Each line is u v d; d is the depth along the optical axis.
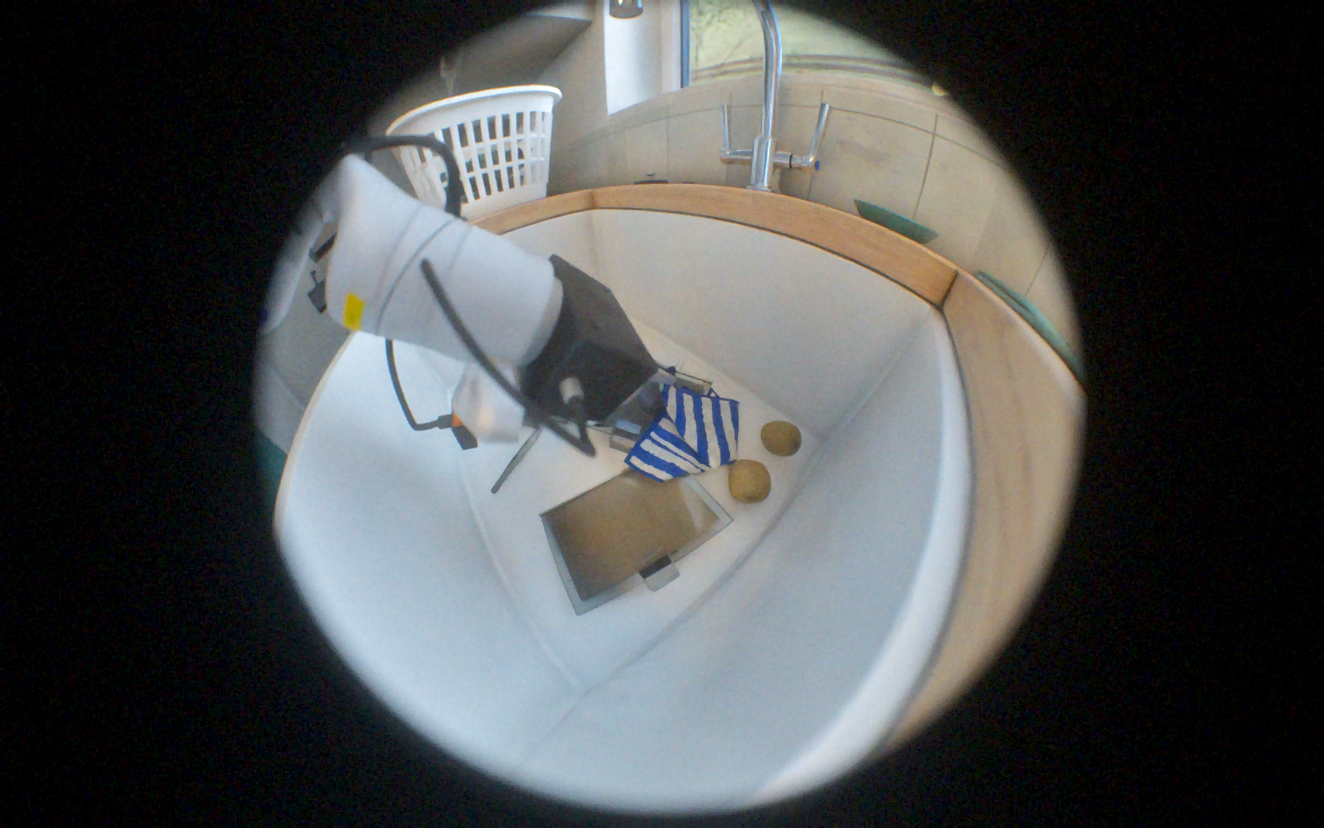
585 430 0.115
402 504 0.118
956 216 0.110
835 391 0.247
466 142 0.569
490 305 0.087
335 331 0.802
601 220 0.386
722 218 0.237
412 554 0.098
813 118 0.154
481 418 0.088
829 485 0.151
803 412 0.300
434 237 0.058
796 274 0.212
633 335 0.167
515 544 0.217
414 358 0.271
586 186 0.563
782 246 0.205
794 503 0.220
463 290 0.076
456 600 0.107
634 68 0.257
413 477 0.153
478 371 0.100
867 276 0.158
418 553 0.104
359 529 0.063
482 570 0.168
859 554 0.056
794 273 0.213
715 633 0.096
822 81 0.105
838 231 0.157
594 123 0.381
